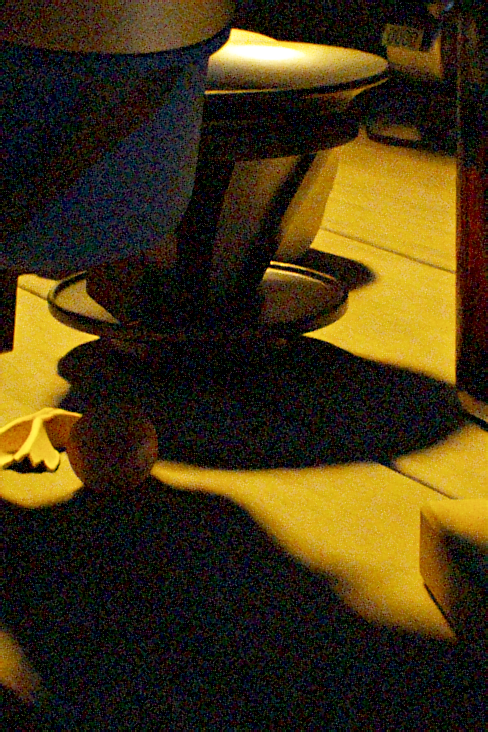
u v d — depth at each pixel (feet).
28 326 2.229
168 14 1.561
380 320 2.261
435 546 1.475
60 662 1.391
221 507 1.683
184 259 2.007
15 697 1.356
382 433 1.877
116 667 1.384
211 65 2.199
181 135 1.689
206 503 1.692
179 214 1.736
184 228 1.981
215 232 1.986
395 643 1.421
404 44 3.283
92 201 1.646
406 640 1.426
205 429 1.881
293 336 1.992
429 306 2.319
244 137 1.913
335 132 1.976
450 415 1.929
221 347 2.028
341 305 2.051
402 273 2.471
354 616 1.466
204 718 1.309
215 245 2.015
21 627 1.448
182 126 1.685
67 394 1.987
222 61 2.201
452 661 1.393
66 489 1.725
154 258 2.037
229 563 1.564
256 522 1.649
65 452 1.818
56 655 1.402
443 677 1.368
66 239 1.653
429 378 2.046
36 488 1.728
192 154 1.721
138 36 1.555
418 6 3.297
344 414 1.932
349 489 1.725
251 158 1.920
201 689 1.350
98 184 1.642
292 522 1.649
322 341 2.178
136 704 1.329
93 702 1.332
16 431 1.808
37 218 1.635
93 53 1.550
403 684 1.358
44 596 1.502
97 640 1.426
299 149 1.942
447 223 2.735
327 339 2.185
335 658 1.397
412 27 3.291
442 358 2.115
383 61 2.066
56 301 2.087
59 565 1.561
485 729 1.294
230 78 2.188
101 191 1.647
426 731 1.291
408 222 2.741
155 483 1.739
